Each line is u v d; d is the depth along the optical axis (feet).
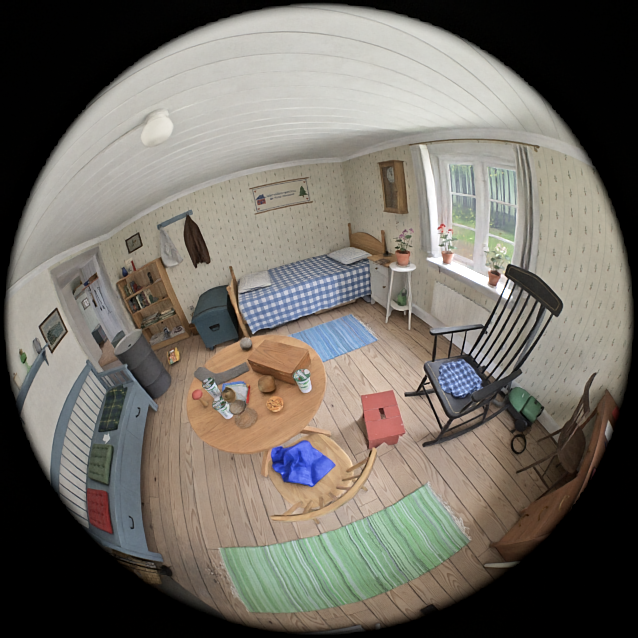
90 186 1.344
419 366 5.982
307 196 9.219
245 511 3.008
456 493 2.573
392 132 4.144
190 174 4.857
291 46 0.582
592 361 1.171
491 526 1.350
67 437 1.401
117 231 6.007
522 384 3.657
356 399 5.476
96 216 2.857
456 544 1.432
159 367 6.336
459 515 2.067
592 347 1.208
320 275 8.445
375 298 8.891
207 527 2.443
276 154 6.004
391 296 7.987
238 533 2.464
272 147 4.957
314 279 8.197
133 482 2.443
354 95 1.986
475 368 3.857
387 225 7.928
